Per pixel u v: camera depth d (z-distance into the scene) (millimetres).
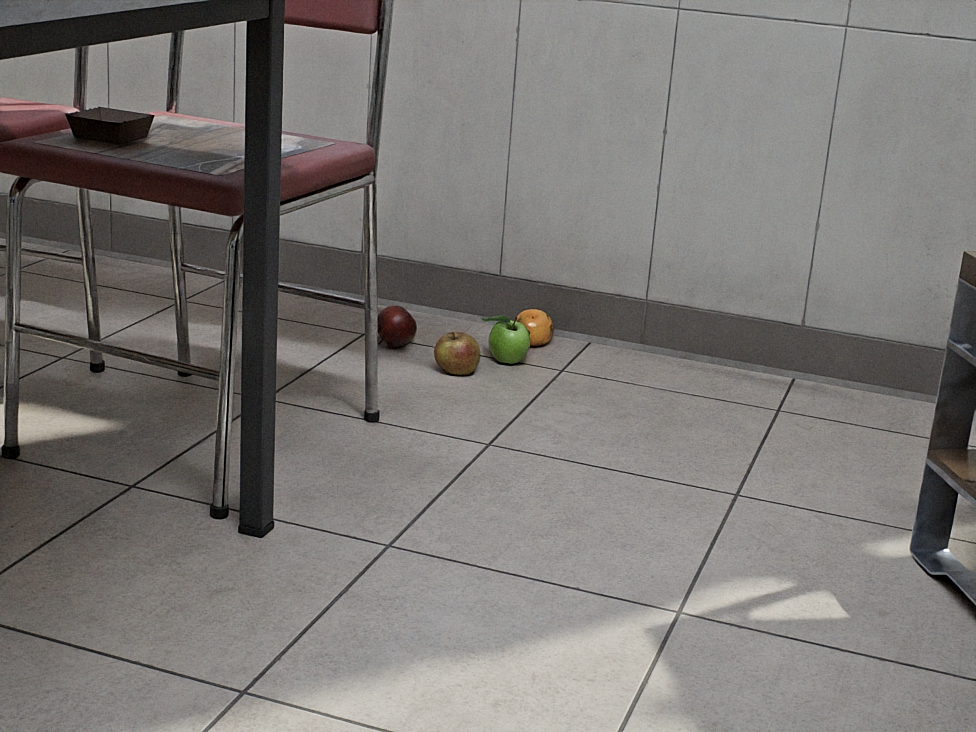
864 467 2320
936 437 1968
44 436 2203
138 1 1349
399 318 2671
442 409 2430
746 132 2616
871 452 2384
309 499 2060
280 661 1647
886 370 2657
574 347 2791
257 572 1843
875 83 2515
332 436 2285
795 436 2428
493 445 2297
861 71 2517
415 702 1587
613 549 1978
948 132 2498
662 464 2273
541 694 1621
